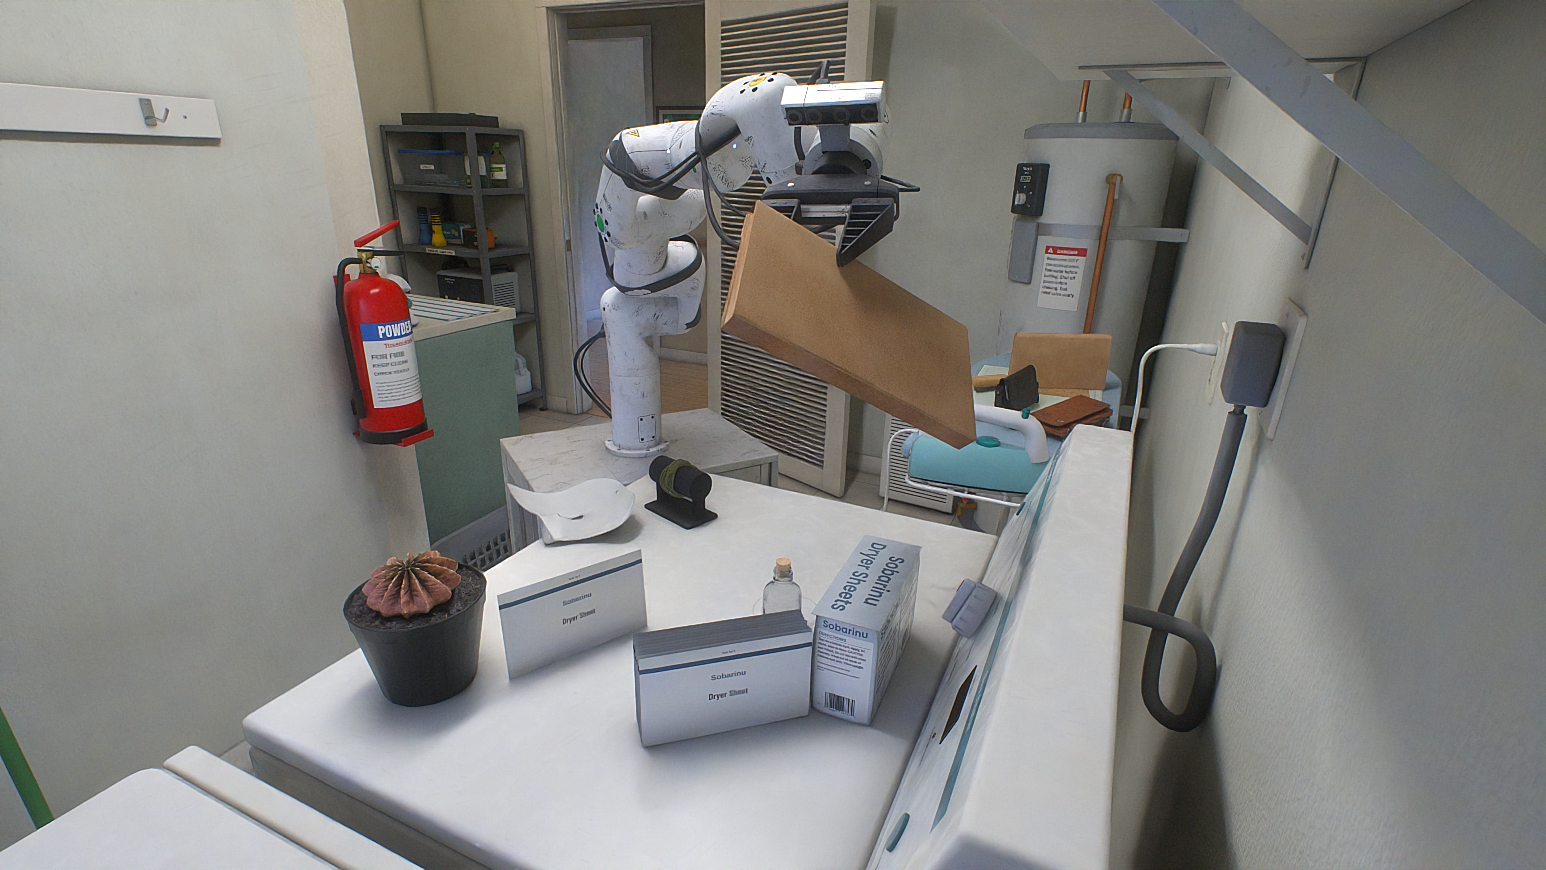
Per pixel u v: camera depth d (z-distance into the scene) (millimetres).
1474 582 297
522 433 3961
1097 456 831
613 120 6537
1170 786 862
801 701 676
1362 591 407
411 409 1815
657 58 4795
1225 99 1959
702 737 657
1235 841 560
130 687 1527
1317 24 483
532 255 4019
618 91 6532
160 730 1593
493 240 3869
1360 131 219
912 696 714
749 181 3227
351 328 1707
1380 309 465
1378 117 551
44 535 1359
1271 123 1070
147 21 1366
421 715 675
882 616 654
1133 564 2002
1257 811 520
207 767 610
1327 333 572
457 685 697
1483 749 271
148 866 517
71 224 1318
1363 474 439
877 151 712
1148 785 1026
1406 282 431
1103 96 2704
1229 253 1250
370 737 649
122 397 1428
